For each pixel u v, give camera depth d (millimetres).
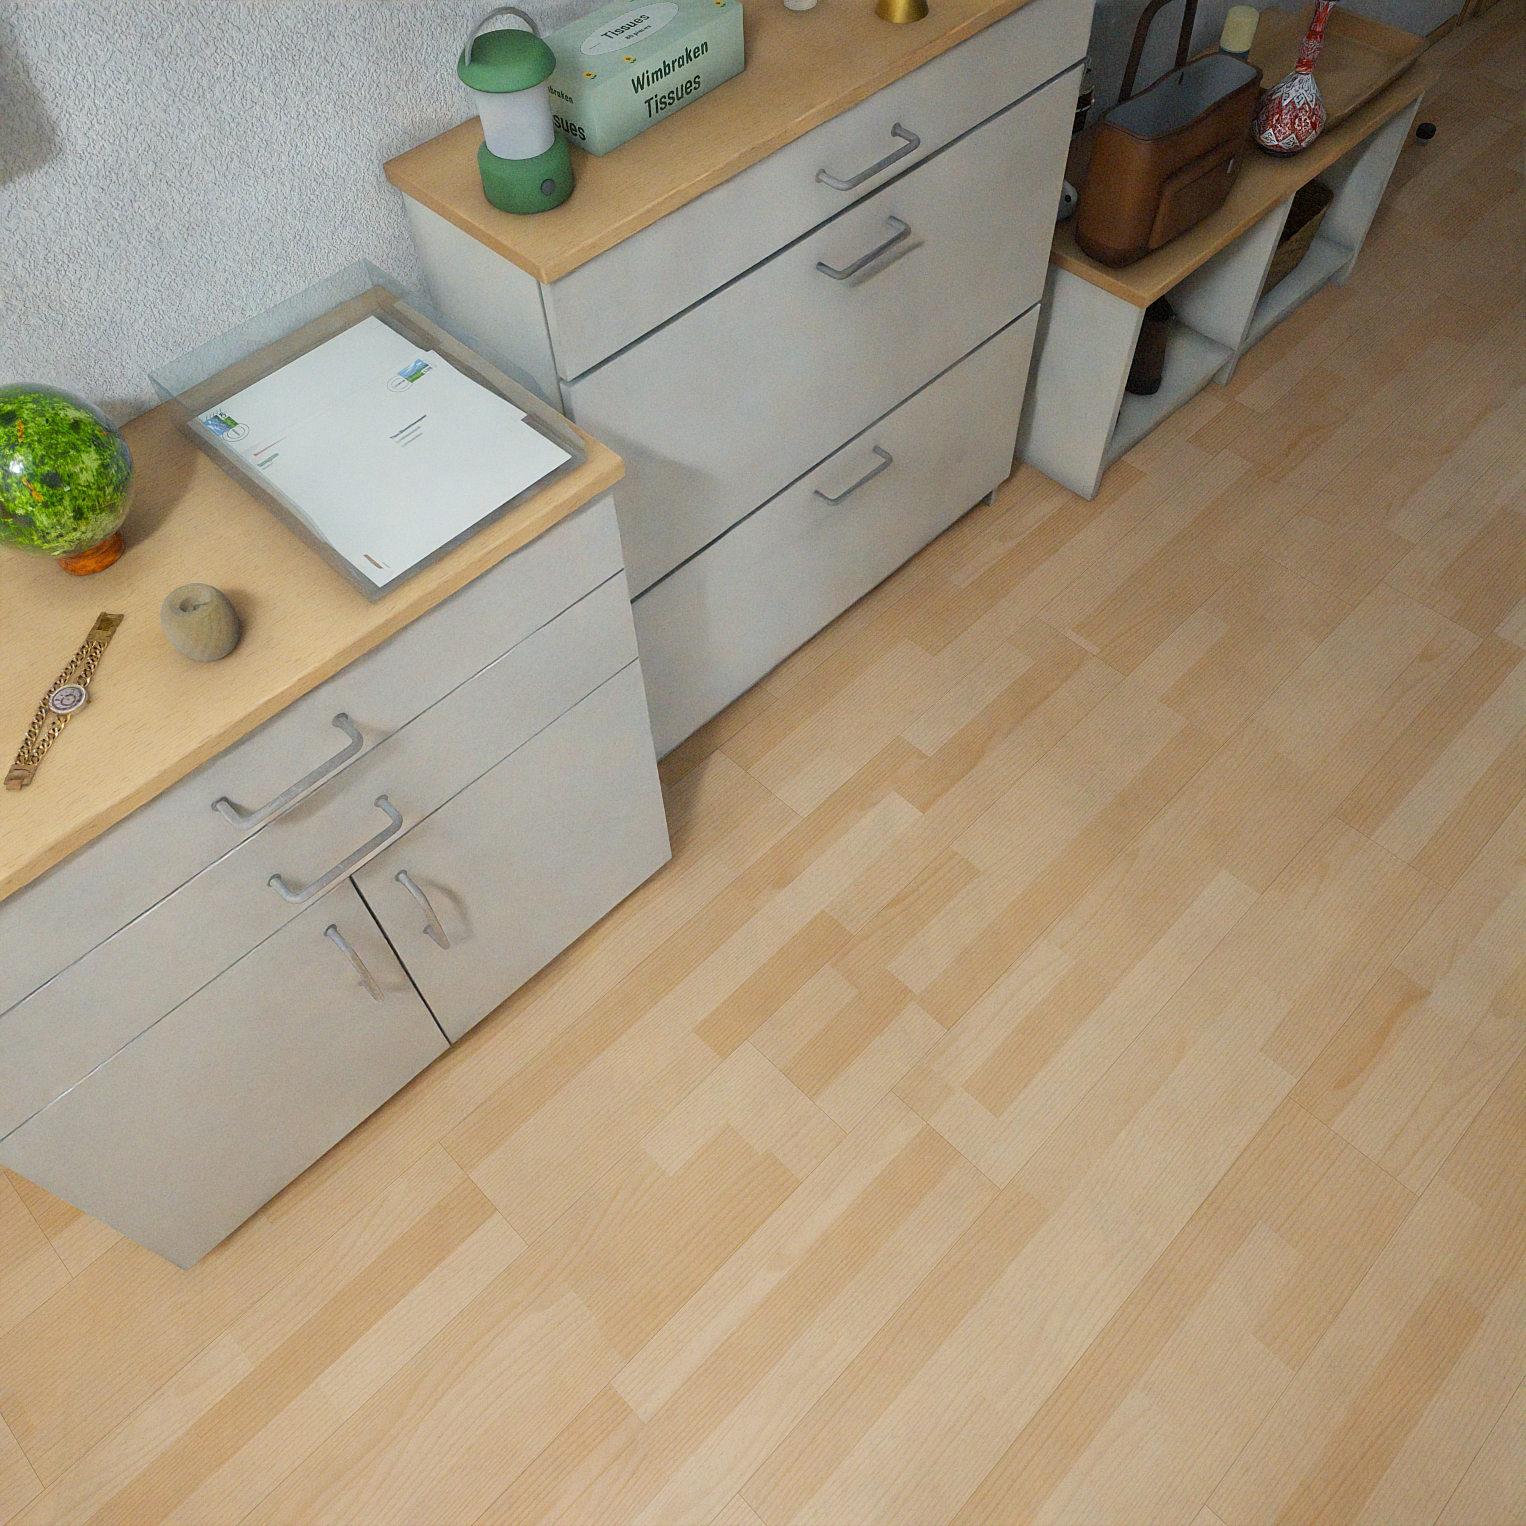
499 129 1194
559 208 1261
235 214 1240
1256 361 2565
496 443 1237
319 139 1256
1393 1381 1519
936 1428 1504
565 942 1781
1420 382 2515
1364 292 2679
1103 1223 1630
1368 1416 1498
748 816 1991
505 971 1702
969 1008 1801
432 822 1378
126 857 1084
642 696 1541
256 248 1276
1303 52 2056
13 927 1039
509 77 1146
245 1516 1474
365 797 1270
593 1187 1675
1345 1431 1490
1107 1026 1780
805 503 1828
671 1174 1681
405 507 1191
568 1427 1516
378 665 1170
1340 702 2082
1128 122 1929
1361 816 1960
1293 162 2169
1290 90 2098
